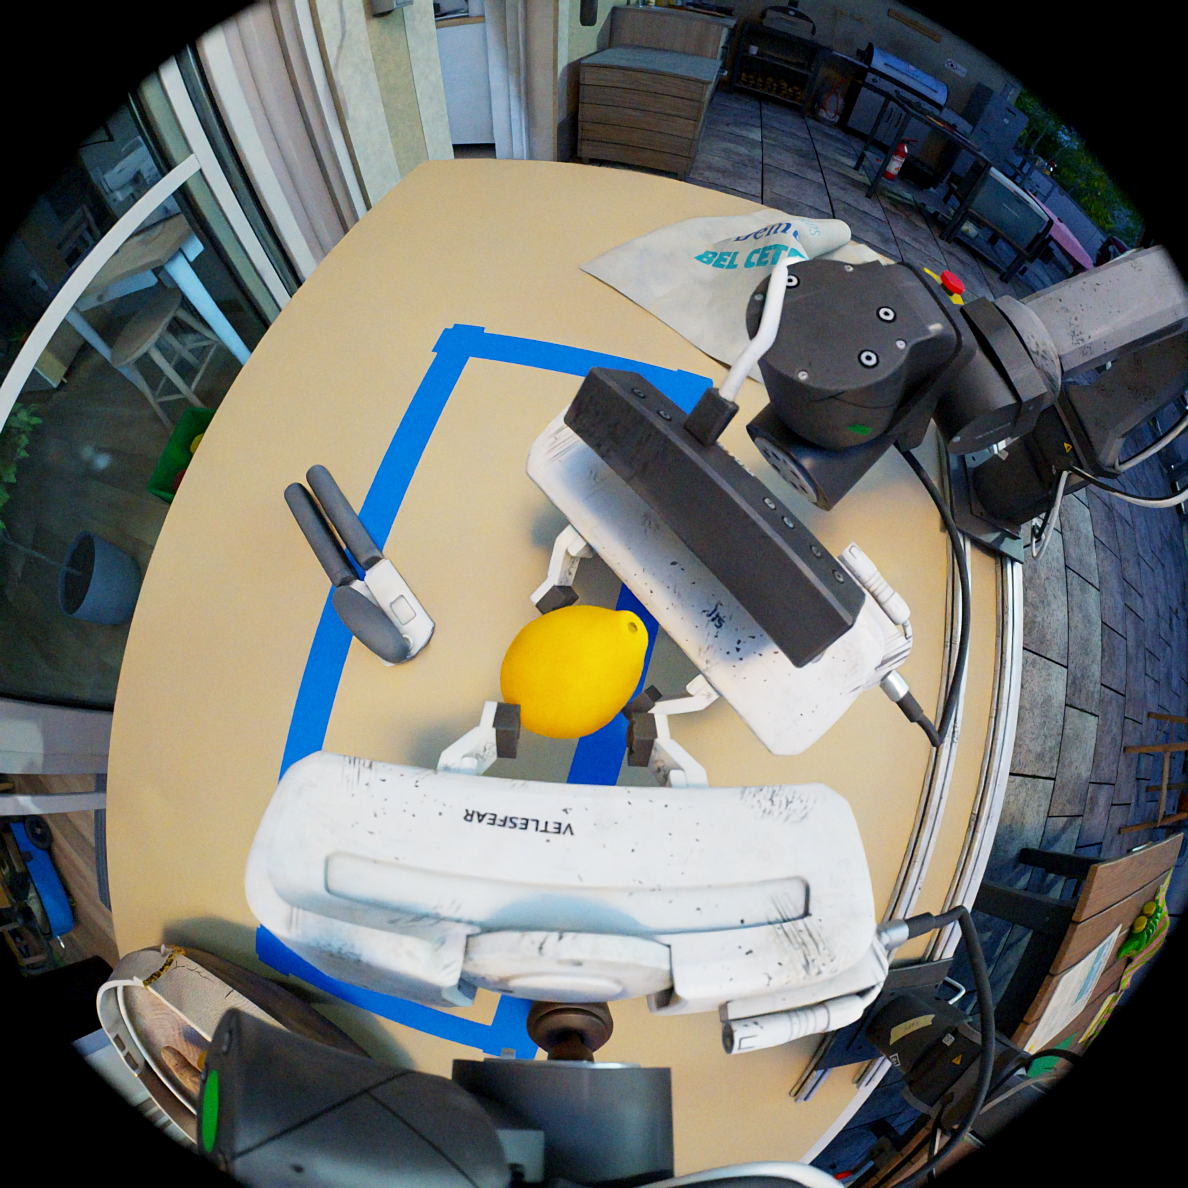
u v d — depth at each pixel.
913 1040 0.187
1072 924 0.284
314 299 0.435
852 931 0.097
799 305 0.127
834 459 0.174
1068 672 1.118
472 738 0.171
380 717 0.335
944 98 1.133
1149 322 0.055
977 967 0.083
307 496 0.343
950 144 1.720
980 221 1.417
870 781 0.334
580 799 0.141
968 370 0.137
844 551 0.189
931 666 0.358
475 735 0.172
